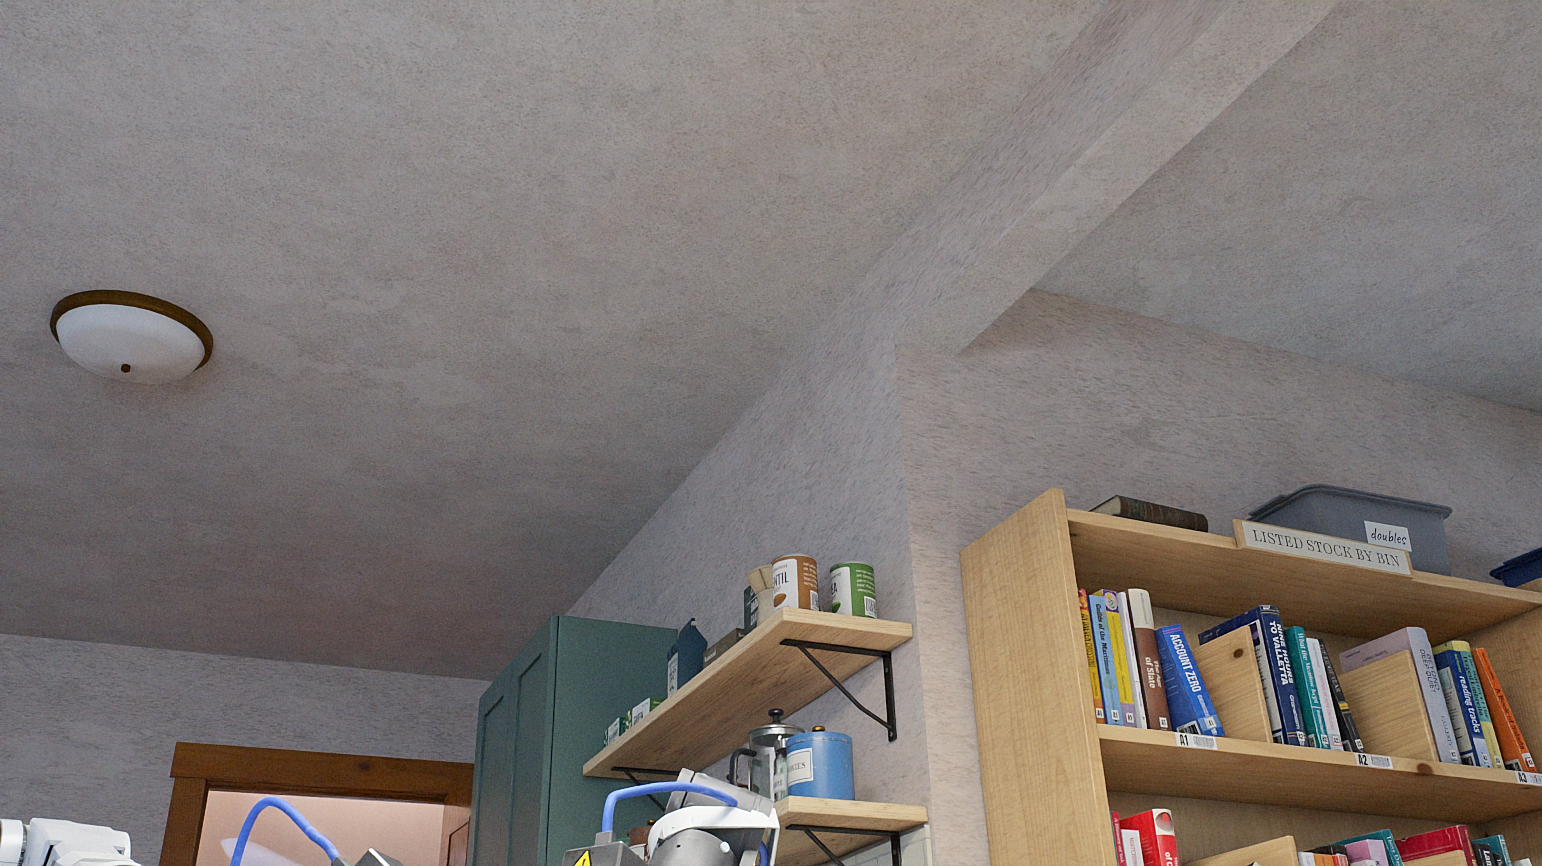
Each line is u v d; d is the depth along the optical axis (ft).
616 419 10.414
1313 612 8.182
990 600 7.251
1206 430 9.043
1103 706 6.543
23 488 11.188
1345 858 6.737
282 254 8.405
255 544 12.332
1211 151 7.767
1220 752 6.630
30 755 13.797
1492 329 9.591
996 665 7.092
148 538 12.147
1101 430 8.634
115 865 2.986
